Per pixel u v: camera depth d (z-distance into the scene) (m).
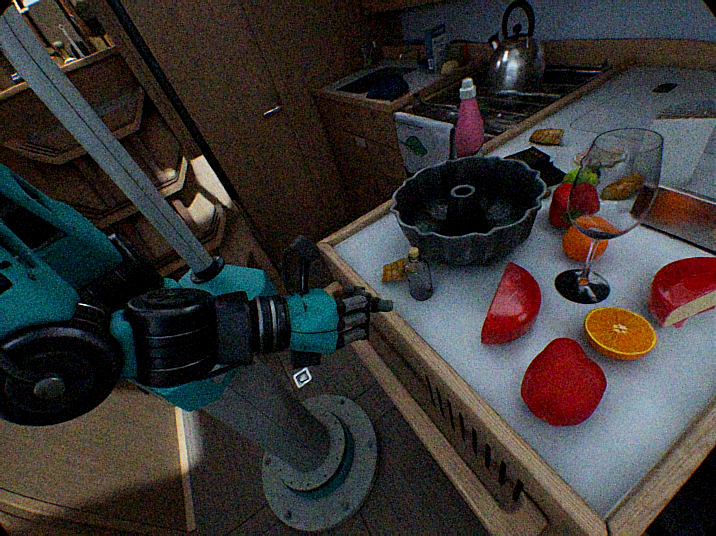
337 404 1.338
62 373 0.211
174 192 1.517
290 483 1.080
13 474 0.747
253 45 1.572
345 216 2.393
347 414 1.295
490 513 0.362
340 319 0.326
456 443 0.582
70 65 1.402
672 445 0.309
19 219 0.319
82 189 1.509
